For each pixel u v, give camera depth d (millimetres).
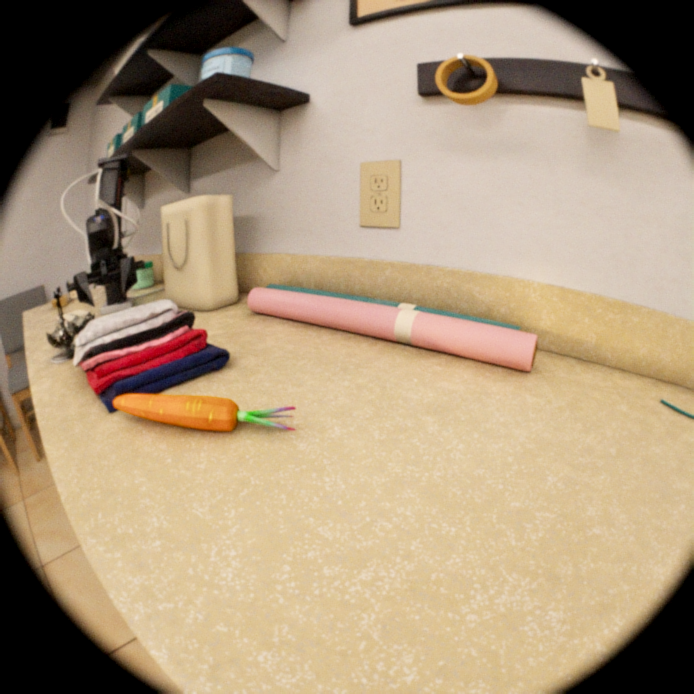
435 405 347
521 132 414
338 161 608
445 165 503
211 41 641
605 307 416
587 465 242
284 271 747
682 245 321
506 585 152
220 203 648
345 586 160
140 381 334
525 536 185
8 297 1297
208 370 405
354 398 360
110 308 711
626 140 320
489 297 519
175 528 186
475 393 369
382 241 614
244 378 398
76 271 1828
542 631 118
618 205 369
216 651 111
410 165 536
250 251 818
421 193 543
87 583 766
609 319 416
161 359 377
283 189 703
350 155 590
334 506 220
